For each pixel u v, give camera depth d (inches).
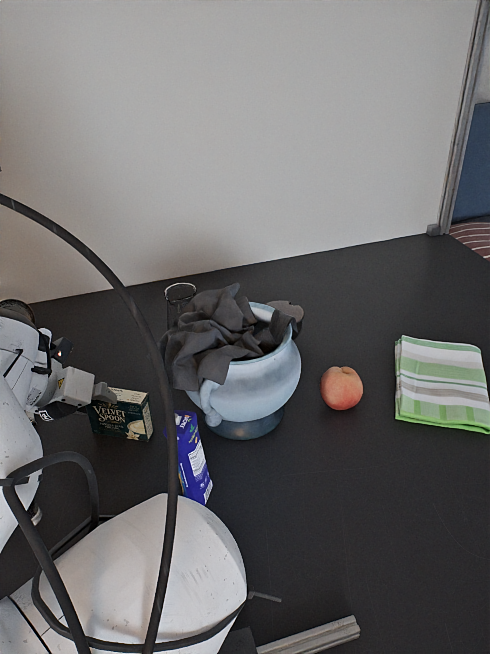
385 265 55.63
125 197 49.23
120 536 12.40
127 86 44.12
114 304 51.53
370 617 26.30
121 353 45.00
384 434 36.21
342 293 51.42
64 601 9.87
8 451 10.36
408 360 41.29
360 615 26.40
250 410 33.04
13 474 9.97
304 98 48.90
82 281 52.66
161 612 10.62
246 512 31.58
